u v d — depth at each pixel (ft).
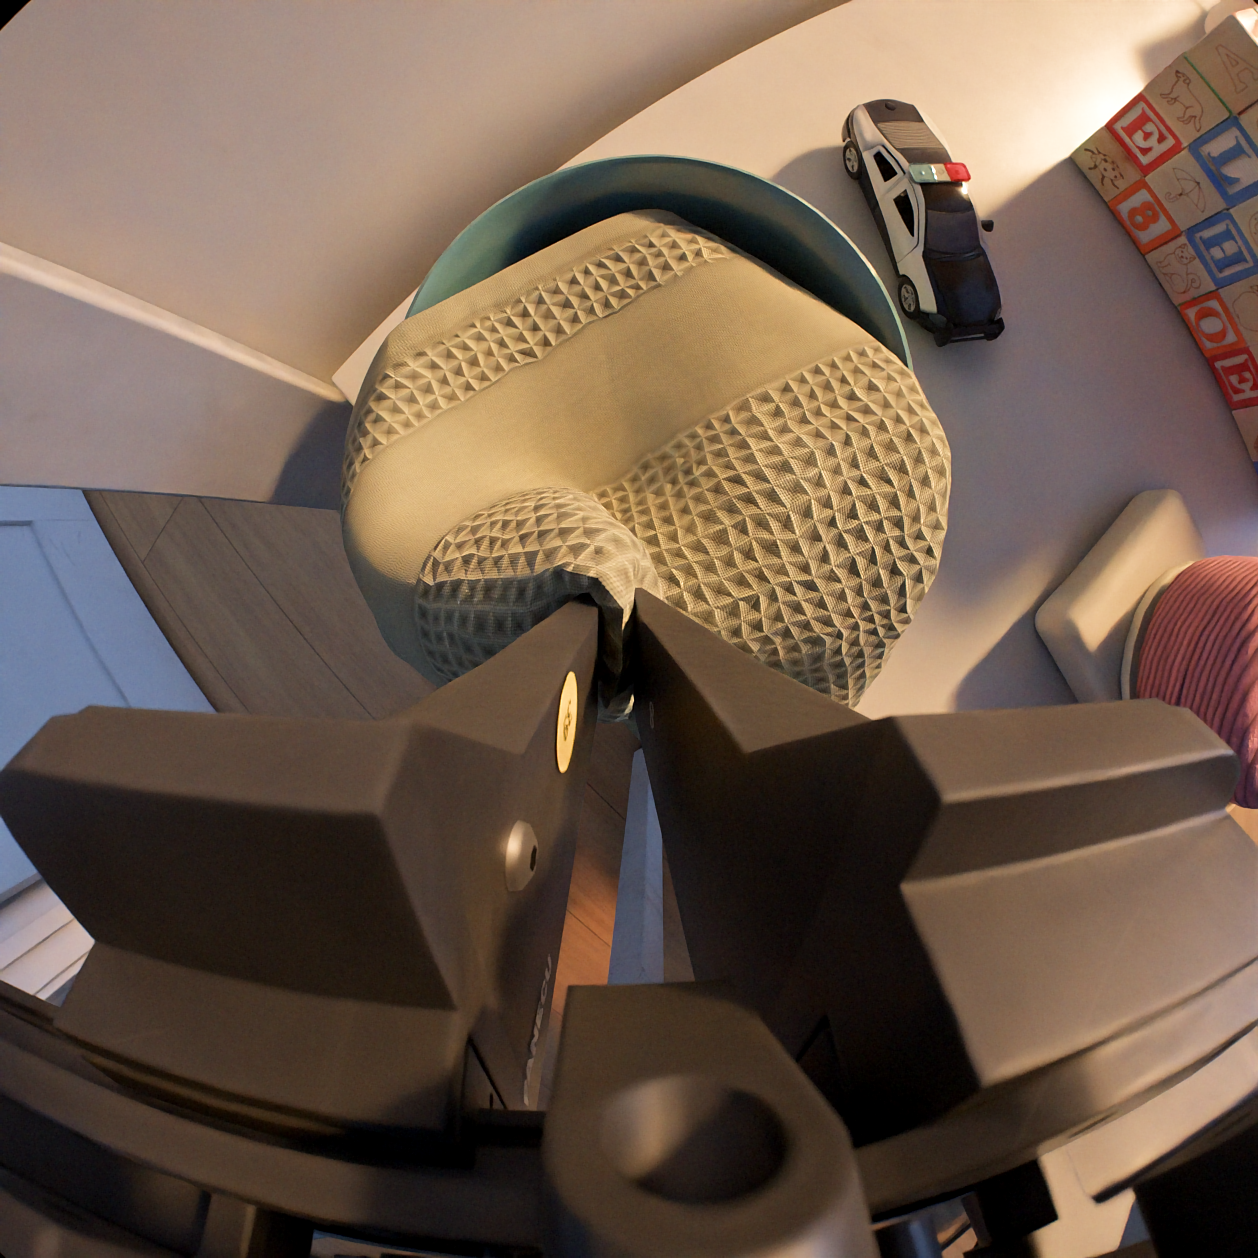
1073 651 0.609
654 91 0.649
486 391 0.491
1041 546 0.671
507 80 0.475
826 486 0.411
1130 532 0.592
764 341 0.446
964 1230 0.852
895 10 0.539
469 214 0.668
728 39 0.605
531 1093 0.176
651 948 1.528
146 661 3.031
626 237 0.461
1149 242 0.557
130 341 0.370
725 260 0.460
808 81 0.577
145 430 0.472
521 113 0.543
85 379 0.352
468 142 0.536
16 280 0.221
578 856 3.468
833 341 0.433
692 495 0.446
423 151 0.502
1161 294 0.599
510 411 0.505
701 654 0.229
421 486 0.463
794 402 0.426
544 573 0.308
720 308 0.459
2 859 1.479
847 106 0.582
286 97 0.317
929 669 0.700
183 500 3.192
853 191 0.606
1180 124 0.362
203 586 3.278
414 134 0.468
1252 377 0.538
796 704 0.187
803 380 0.428
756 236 0.486
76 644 2.579
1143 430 0.637
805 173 0.605
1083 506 0.660
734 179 0.425
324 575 3.247
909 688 0.704
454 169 0.565
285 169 0.391
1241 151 0.313
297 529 3.208
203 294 0.442
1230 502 0.644
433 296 0.452
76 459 0.407
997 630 0.689
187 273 0.402
